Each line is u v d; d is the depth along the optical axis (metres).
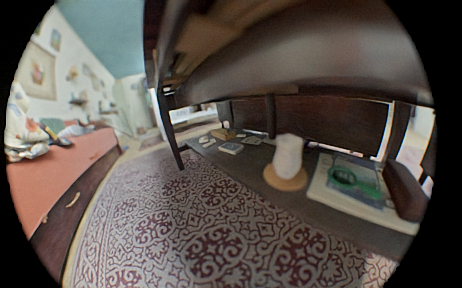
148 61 0.237
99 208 0.298
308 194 0.155
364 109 0.145
